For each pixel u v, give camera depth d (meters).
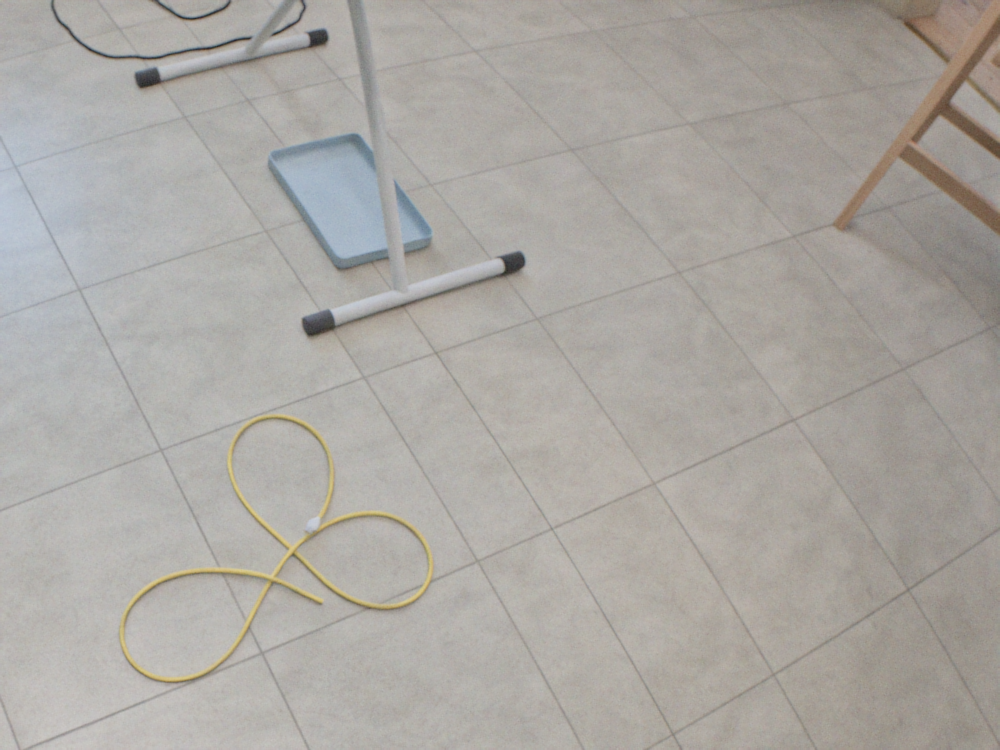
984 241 1.361
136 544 1.140
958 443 1.179
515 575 1.110
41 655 1.086
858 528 1.124
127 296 1.297
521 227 1.344
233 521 1.149
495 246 1.328
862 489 1.148
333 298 1.288
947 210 1.391
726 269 1.313
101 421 1.212
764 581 1.096
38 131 1.451
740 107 1.487
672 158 1.419
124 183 1.392
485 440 1.188
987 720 1.004
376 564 1.121
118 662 1.080
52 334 1.273
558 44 1.549
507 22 1.576
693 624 1.076
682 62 1.539
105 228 1.353
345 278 1.303
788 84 1.526
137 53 1.534
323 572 1.118
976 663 1.036
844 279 1.310
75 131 1.448
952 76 1.110
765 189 1.393
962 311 1.288
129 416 1.214
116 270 1.317
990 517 1.126
